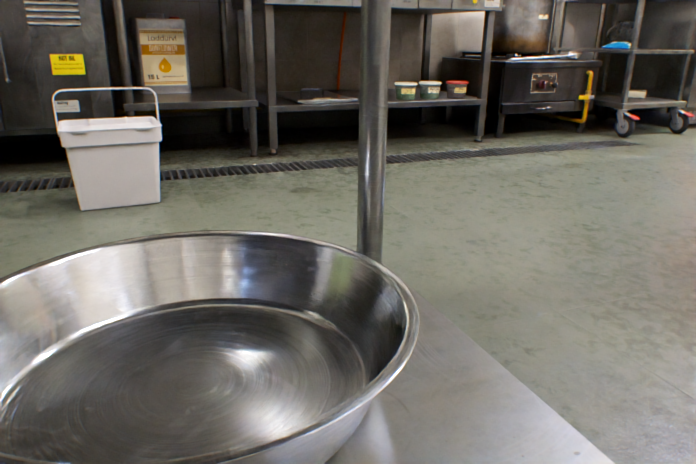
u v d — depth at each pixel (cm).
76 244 149.4
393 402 51.3
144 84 267.3
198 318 65.8
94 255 63.7
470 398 52.0
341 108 266.8
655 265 139.9
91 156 172.0
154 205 183.9
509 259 142.6
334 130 332.2
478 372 56.0
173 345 60.1
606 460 44.5
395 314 52.9
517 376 93.5
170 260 68.2
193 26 298.8
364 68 71.2
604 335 106.7
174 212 177.0
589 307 117.7
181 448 45.2
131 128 172.9
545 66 303.9
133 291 66.0
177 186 207.0
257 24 310.0
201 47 303.5
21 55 210.6
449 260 141.5
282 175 224.9
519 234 160.7
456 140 304.7
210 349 59.4
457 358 58.4
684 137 321.8
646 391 89.9
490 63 306.2
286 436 34.4
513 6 311.8
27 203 184.6
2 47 203.9
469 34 358.1
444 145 290.4
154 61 265.9
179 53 269.5
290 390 52.7
